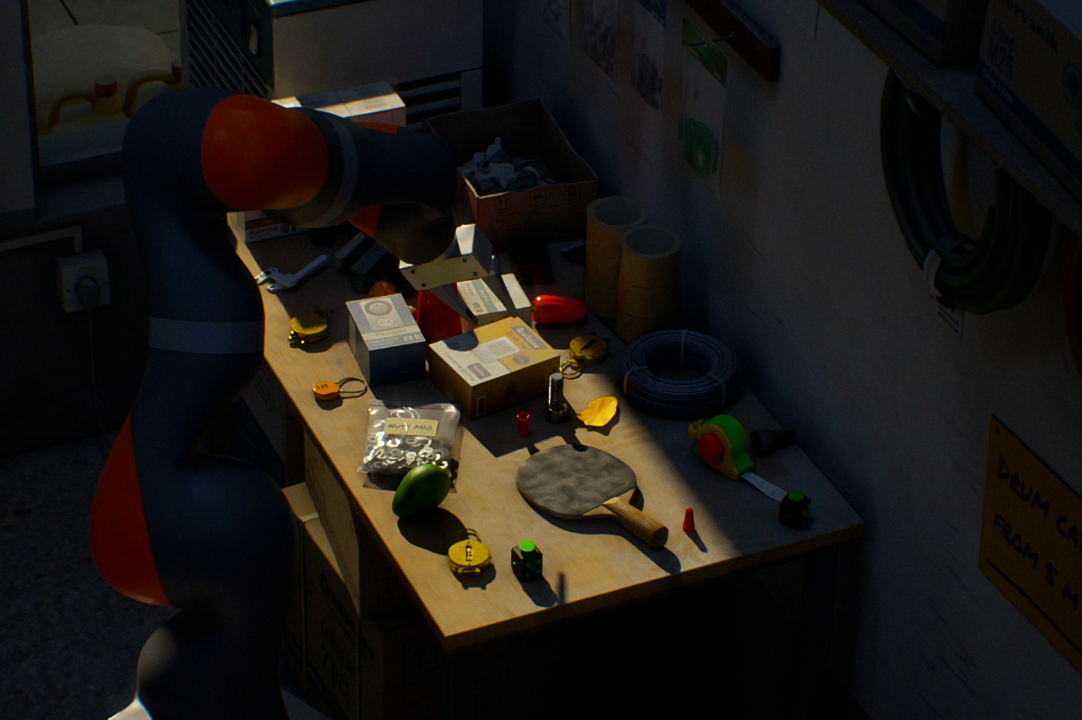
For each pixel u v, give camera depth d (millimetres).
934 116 3581
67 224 5319
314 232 4575
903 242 3828
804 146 4032
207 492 3442
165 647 3571
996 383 3680
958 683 3924
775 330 4224
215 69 5001
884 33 3275
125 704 4932
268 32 4684
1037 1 3005
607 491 4053
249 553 3445
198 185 3415
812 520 4034
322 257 4522
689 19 4287
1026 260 3391
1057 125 3000
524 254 4510
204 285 3430
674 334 4324
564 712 4811
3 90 5140
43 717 4901
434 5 4757
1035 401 3602
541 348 4262
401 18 4742
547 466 4107
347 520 4553
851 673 4213
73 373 5474
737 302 4322
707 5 4182
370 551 4506
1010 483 3689
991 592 3794
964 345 3735
